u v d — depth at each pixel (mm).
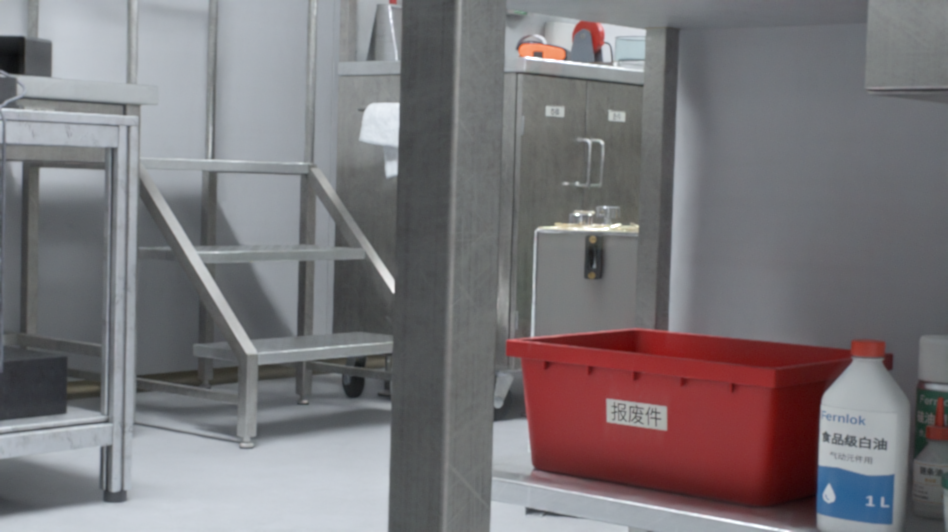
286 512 2849
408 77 813
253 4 4563
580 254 2846
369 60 4286
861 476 1806
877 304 2343
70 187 4140
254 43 4574
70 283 4157
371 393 4413
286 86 4674
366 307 4221
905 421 1806
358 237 4019
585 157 4088
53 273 4117
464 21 796
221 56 4487
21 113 2696
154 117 4327
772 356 2256
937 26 1725
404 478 821
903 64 1750
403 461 821
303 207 4130
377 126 4080
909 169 2307
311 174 4109
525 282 3936
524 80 3888
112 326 2865
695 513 1935
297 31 4694
